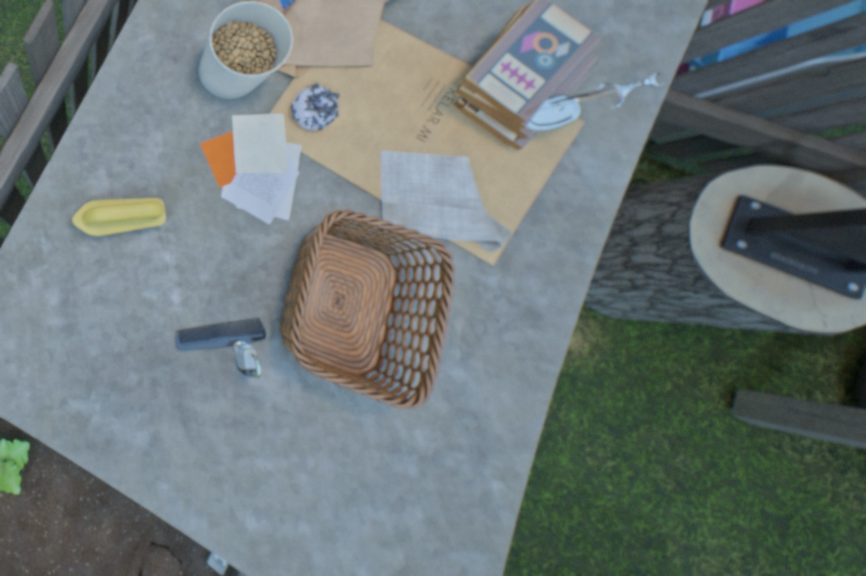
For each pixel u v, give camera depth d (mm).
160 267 901
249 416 848
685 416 1792
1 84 800
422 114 950
